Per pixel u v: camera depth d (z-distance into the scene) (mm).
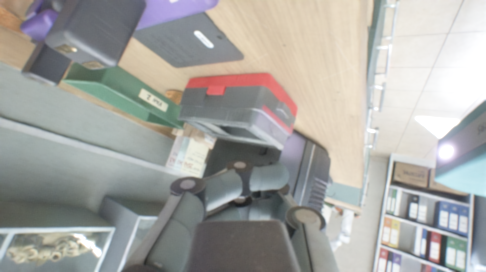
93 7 120
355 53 200
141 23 175
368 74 601
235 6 192
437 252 2494
